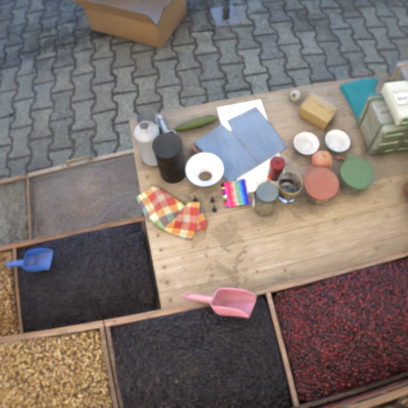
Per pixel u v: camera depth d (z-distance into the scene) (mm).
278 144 1664
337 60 2771
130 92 2711
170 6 2624
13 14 3100
